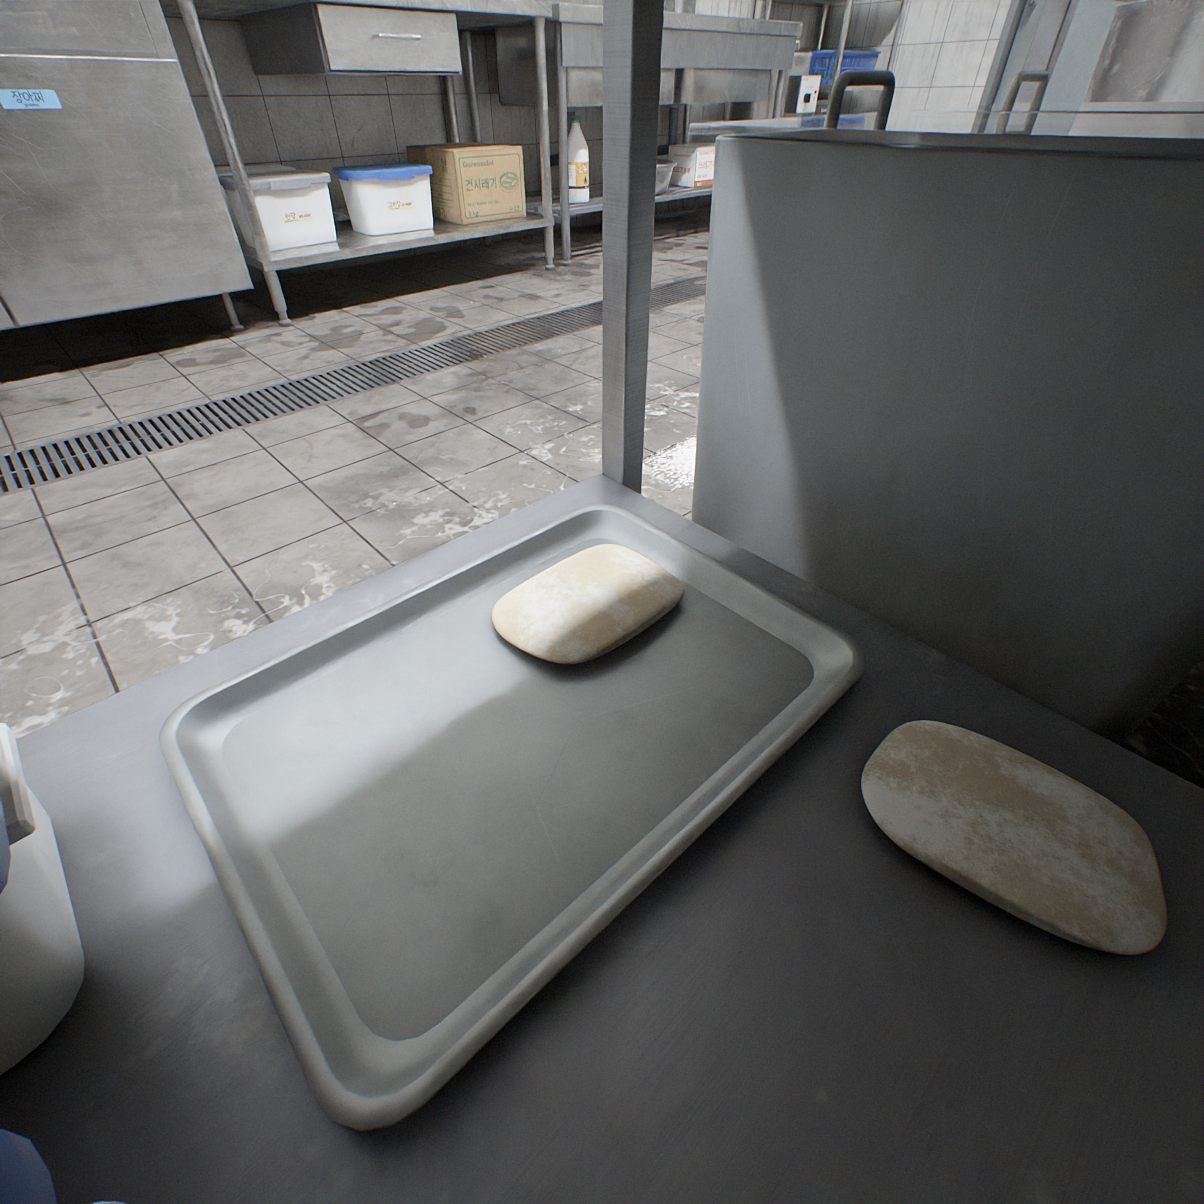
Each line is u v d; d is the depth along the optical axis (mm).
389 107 2563
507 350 1850
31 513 1162
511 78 2556
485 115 2834
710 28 2608
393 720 461
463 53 2657
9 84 1415
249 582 995
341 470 1282
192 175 1690
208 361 1803
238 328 2012
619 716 463
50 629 912
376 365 1772
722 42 2695
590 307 2202
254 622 920
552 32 2315
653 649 517
